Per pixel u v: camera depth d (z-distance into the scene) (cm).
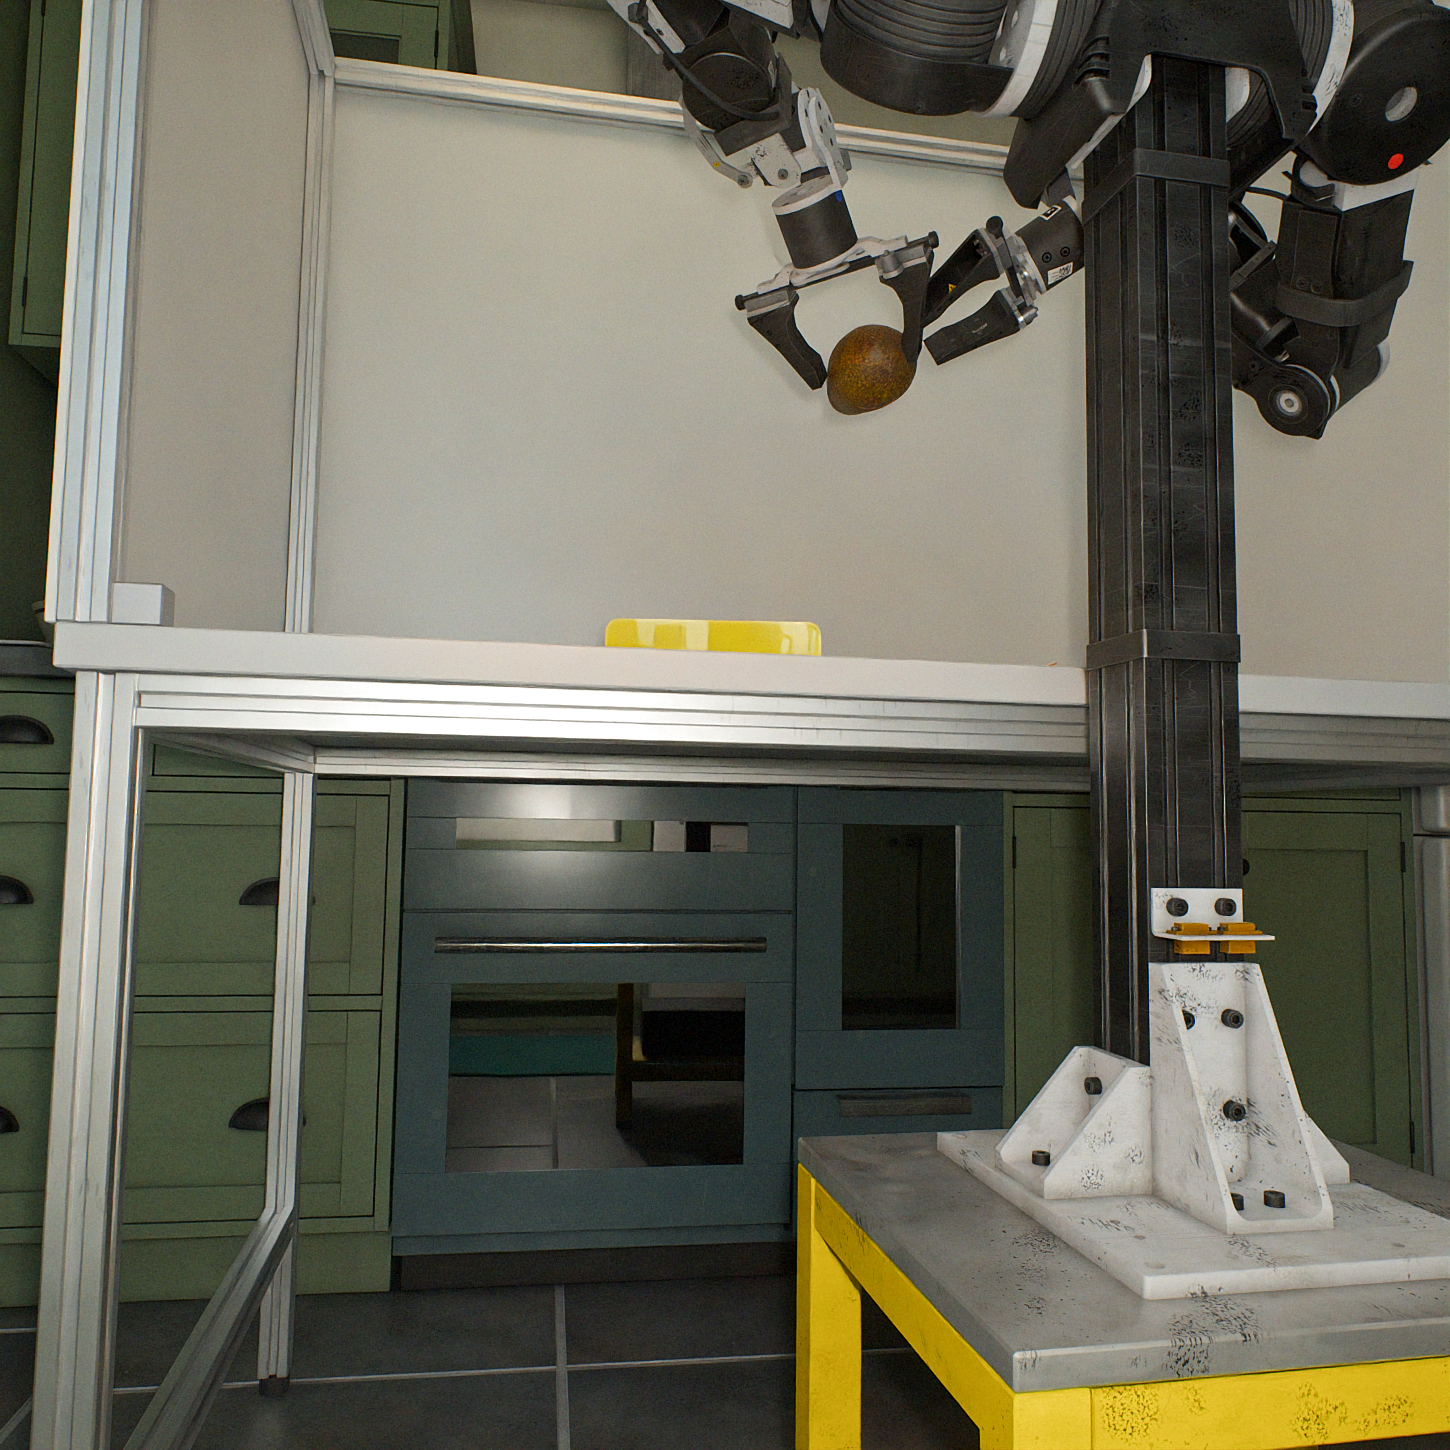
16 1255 157.8
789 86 86.0
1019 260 95.5
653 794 167.9
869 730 78.8
